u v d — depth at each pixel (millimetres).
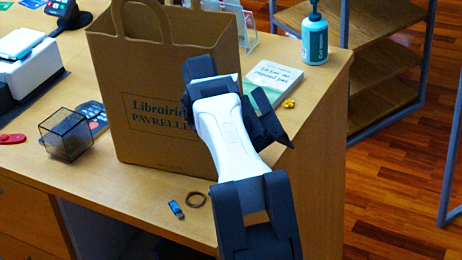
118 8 1148
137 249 1721
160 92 1240
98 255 1624
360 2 2792
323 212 1804
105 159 1431
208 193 1311
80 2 2036
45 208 1456
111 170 1401
